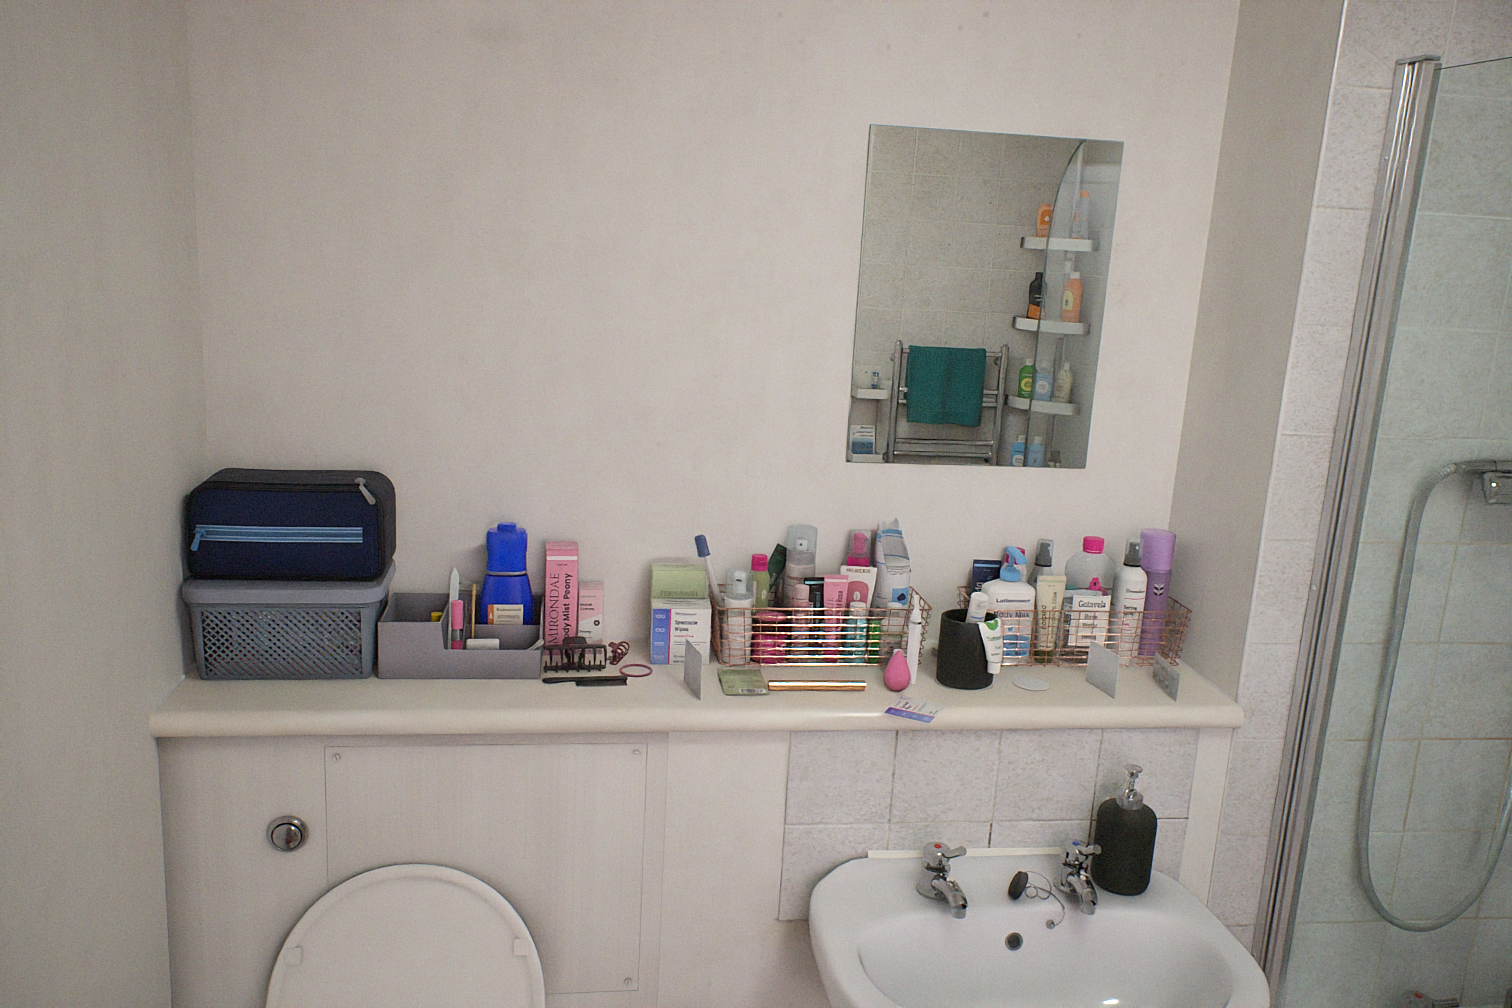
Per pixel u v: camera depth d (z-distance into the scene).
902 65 1.746
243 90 1.629
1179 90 1.813
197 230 1.660
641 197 1.735
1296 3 1.655
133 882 1.475
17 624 1.153
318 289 1.700
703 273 1.773
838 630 1.811
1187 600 1.908
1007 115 1.785
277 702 1.574
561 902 1.680
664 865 1.689
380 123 1.663
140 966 1.508
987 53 1.760
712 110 1.722
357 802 1.604
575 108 1.695
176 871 1.589
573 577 1.776
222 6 1.603
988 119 1.782
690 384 1.807
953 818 1.731
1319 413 1.678
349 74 1.644
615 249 1.747
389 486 1.714
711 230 1.760
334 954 1.616
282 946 1.634
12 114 1.123
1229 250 1.808
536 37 1.667
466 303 1.734
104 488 1.356
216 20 1.606
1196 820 1.799
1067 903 1.647
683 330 1.787
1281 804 1.794
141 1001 1.515
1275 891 1.814
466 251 1.717
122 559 1.414
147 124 1.467
